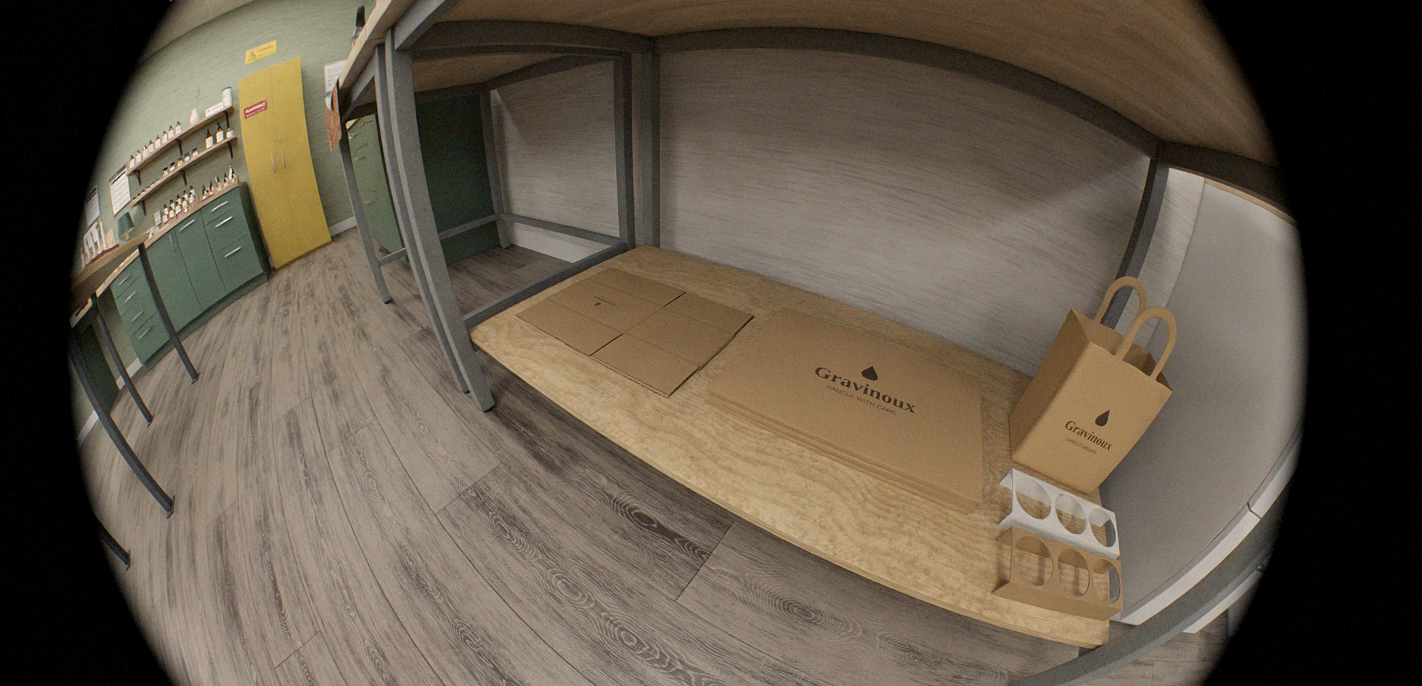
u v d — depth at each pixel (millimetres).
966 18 290
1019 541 320
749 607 490
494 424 793
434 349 1023
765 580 529
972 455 430
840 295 959
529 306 818
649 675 395
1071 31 159
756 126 853
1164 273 347
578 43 629
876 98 651
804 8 458
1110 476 457
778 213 949
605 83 1022
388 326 1130
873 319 808
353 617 355
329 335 1071
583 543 577
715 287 909
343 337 1062
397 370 928
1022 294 648
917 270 798
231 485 441
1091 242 479
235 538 339
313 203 1929
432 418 788
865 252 860
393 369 930
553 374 624
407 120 429
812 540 385
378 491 592
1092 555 243
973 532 363
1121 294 416
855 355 630
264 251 1775
